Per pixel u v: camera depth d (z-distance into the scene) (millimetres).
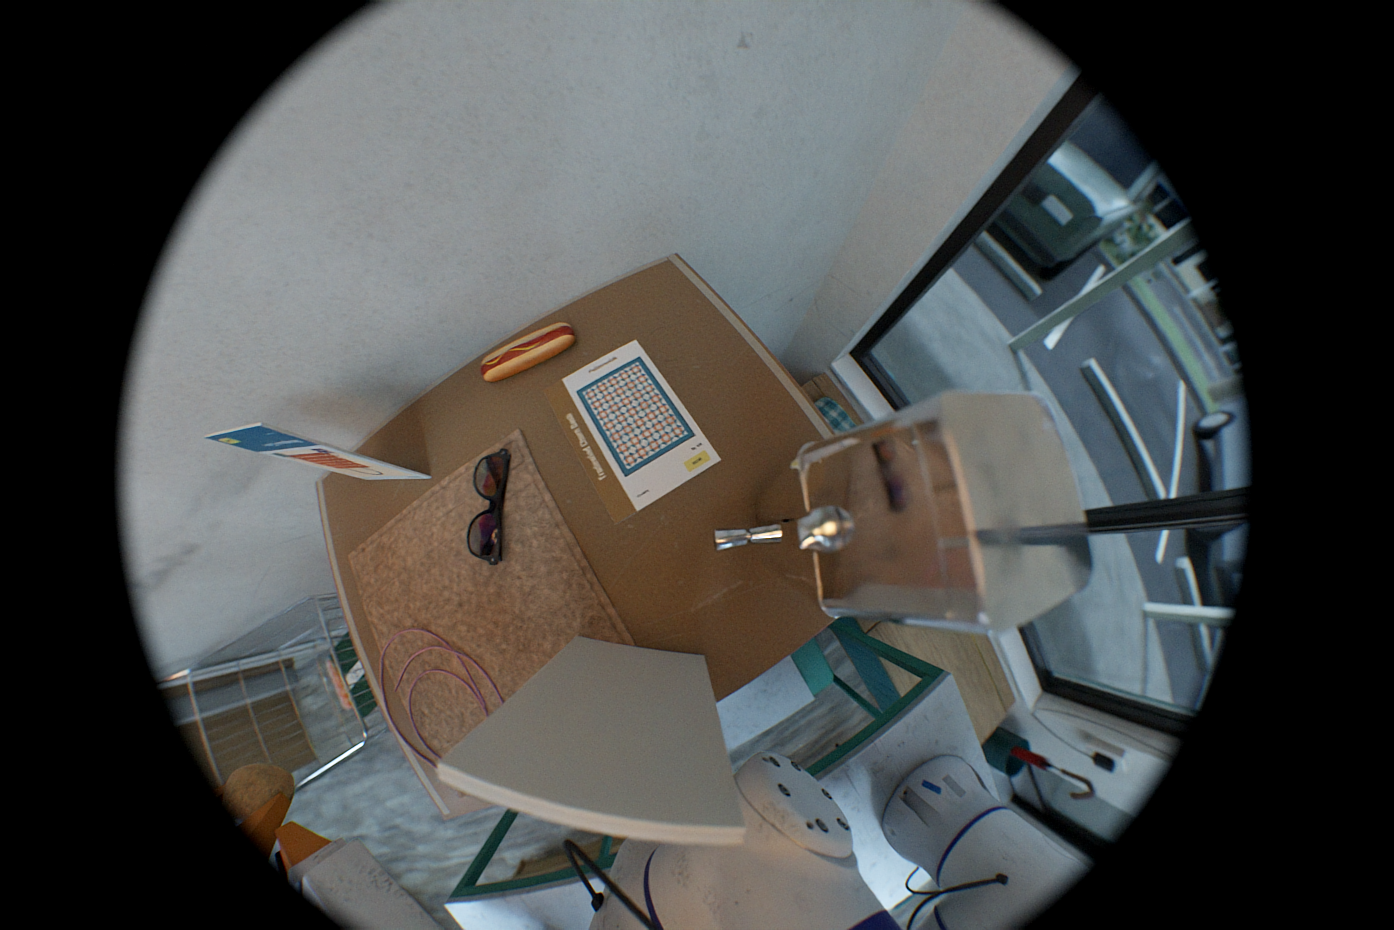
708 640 301
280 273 137
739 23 148
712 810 92
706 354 381
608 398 360
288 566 406
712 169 316
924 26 157
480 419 357
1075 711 502
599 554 321
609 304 401
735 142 287
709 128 257
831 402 909
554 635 294
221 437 131
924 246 461
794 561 210
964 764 275
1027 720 669
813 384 990
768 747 1076
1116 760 311
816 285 777
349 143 107
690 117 236
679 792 102
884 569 113
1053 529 73
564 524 323
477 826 906
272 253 121
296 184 101
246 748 581
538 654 288
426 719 258
